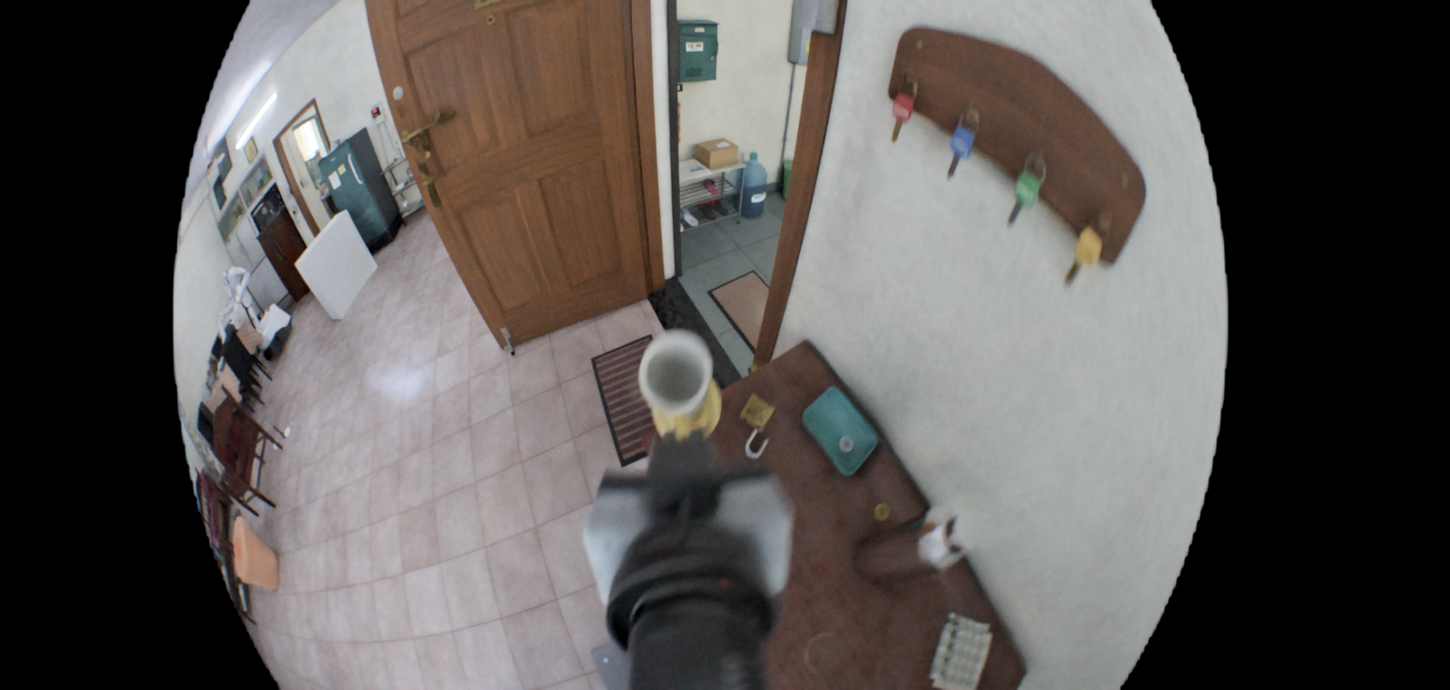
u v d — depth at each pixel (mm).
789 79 2098
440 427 1281
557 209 1284
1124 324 90
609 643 807
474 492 1107
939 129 242
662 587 85
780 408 513
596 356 1635
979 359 276
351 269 1845
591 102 1052
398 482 1032
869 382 482
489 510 1070
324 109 1295
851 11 264
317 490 782
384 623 553
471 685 554
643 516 120
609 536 109
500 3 628
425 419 1293
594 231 1450
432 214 969
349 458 1010
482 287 1318
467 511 1043
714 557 86
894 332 404
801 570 348
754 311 1848
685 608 74
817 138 411
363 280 2036
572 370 1576
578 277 1578
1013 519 233
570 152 1142
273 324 1216
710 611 74
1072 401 157
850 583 328
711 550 89
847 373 531
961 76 183
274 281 1474
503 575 905
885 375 442
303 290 1929
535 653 728
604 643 804
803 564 354
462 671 580
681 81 1636
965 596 271
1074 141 102
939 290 313
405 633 578
